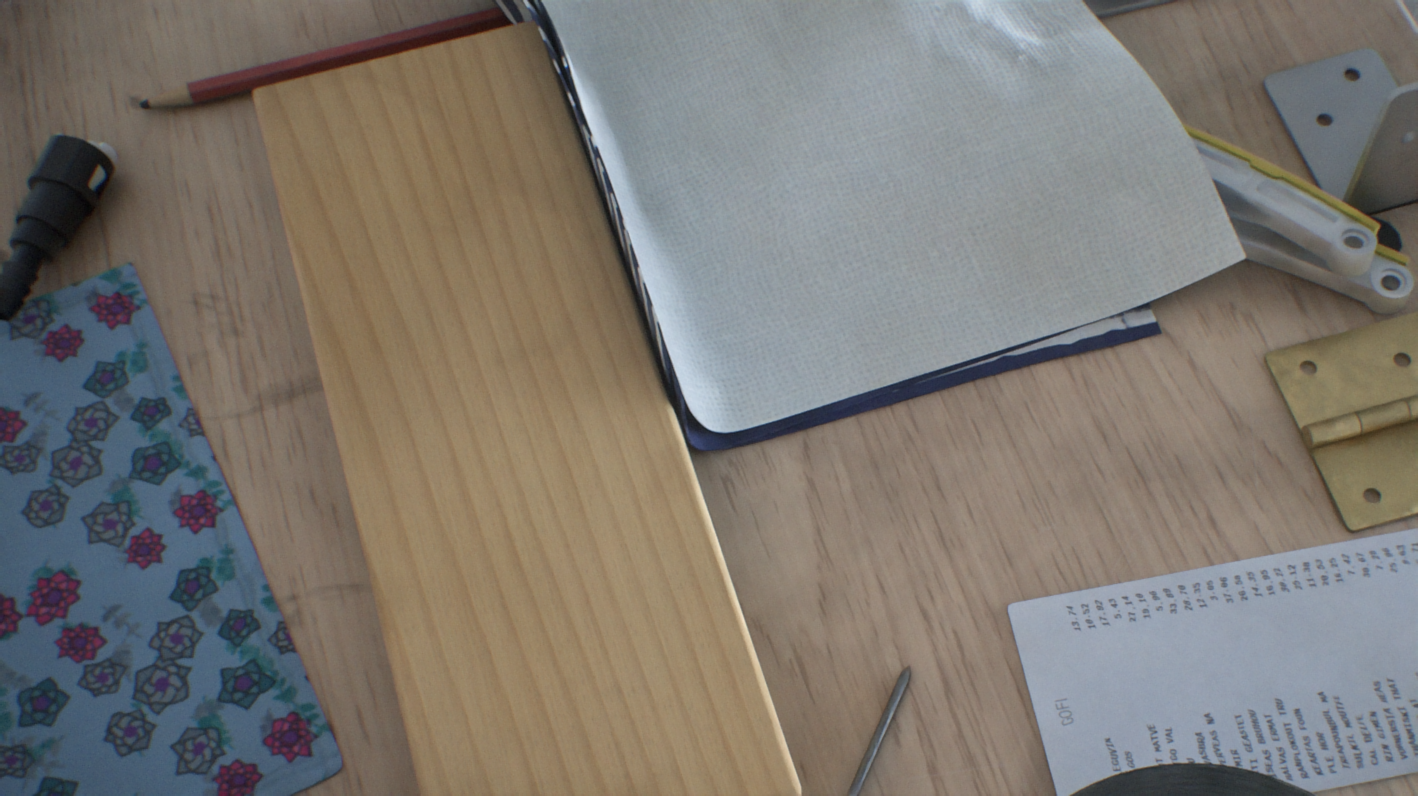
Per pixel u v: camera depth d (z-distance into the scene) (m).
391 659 0.449
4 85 0.581
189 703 0.483
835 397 0.523
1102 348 0.534
